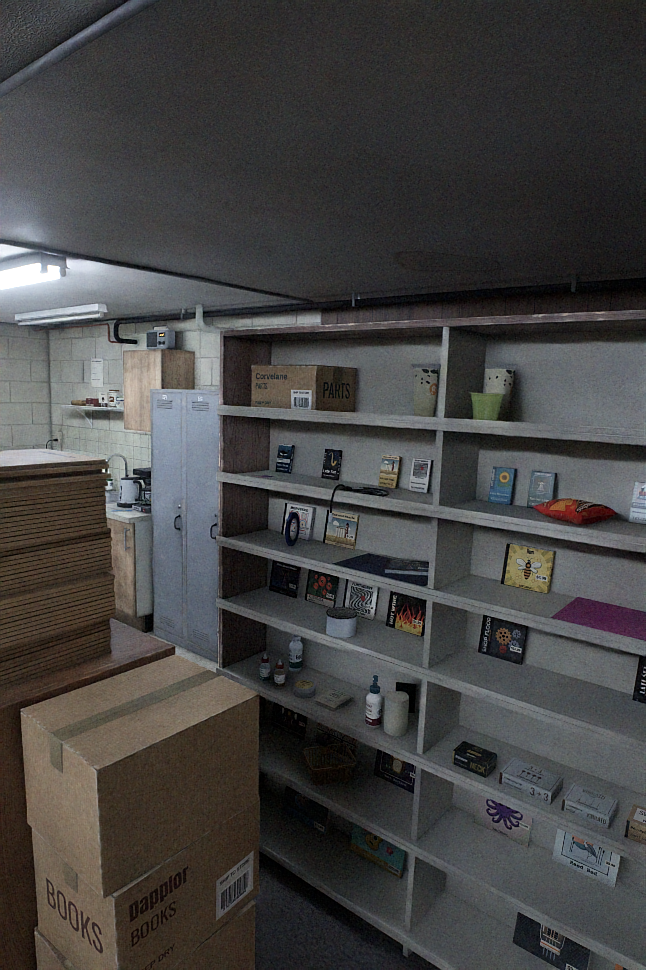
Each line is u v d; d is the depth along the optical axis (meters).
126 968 1.234
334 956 2.004
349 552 2.204
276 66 1.042
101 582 1.529
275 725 2.581
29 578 1.412
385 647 1.987
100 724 1.289
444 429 1.683
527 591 1.820
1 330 5.634
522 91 1.097
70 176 1.630
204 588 4.168
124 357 4.715
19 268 2.703
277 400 2.111
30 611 1.398
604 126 1.223
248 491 2.424
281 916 2.157
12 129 1.326
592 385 1.693
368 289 3.319
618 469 1.674
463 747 1.851
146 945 1.269
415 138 1.326
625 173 1.474
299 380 2.041
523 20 0.884
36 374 5.940
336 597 2.329
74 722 1.293
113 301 4.082
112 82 1.110
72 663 1.535
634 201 1.680
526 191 1.641
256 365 2.156
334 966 1.967
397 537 2.147
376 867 2.271
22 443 5.921
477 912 2.076
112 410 5.029
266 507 2.514
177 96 1.162
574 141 1.304
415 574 1.949
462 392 1.790
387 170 1.527
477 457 1.920
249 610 2.248
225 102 1.183
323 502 2.339
